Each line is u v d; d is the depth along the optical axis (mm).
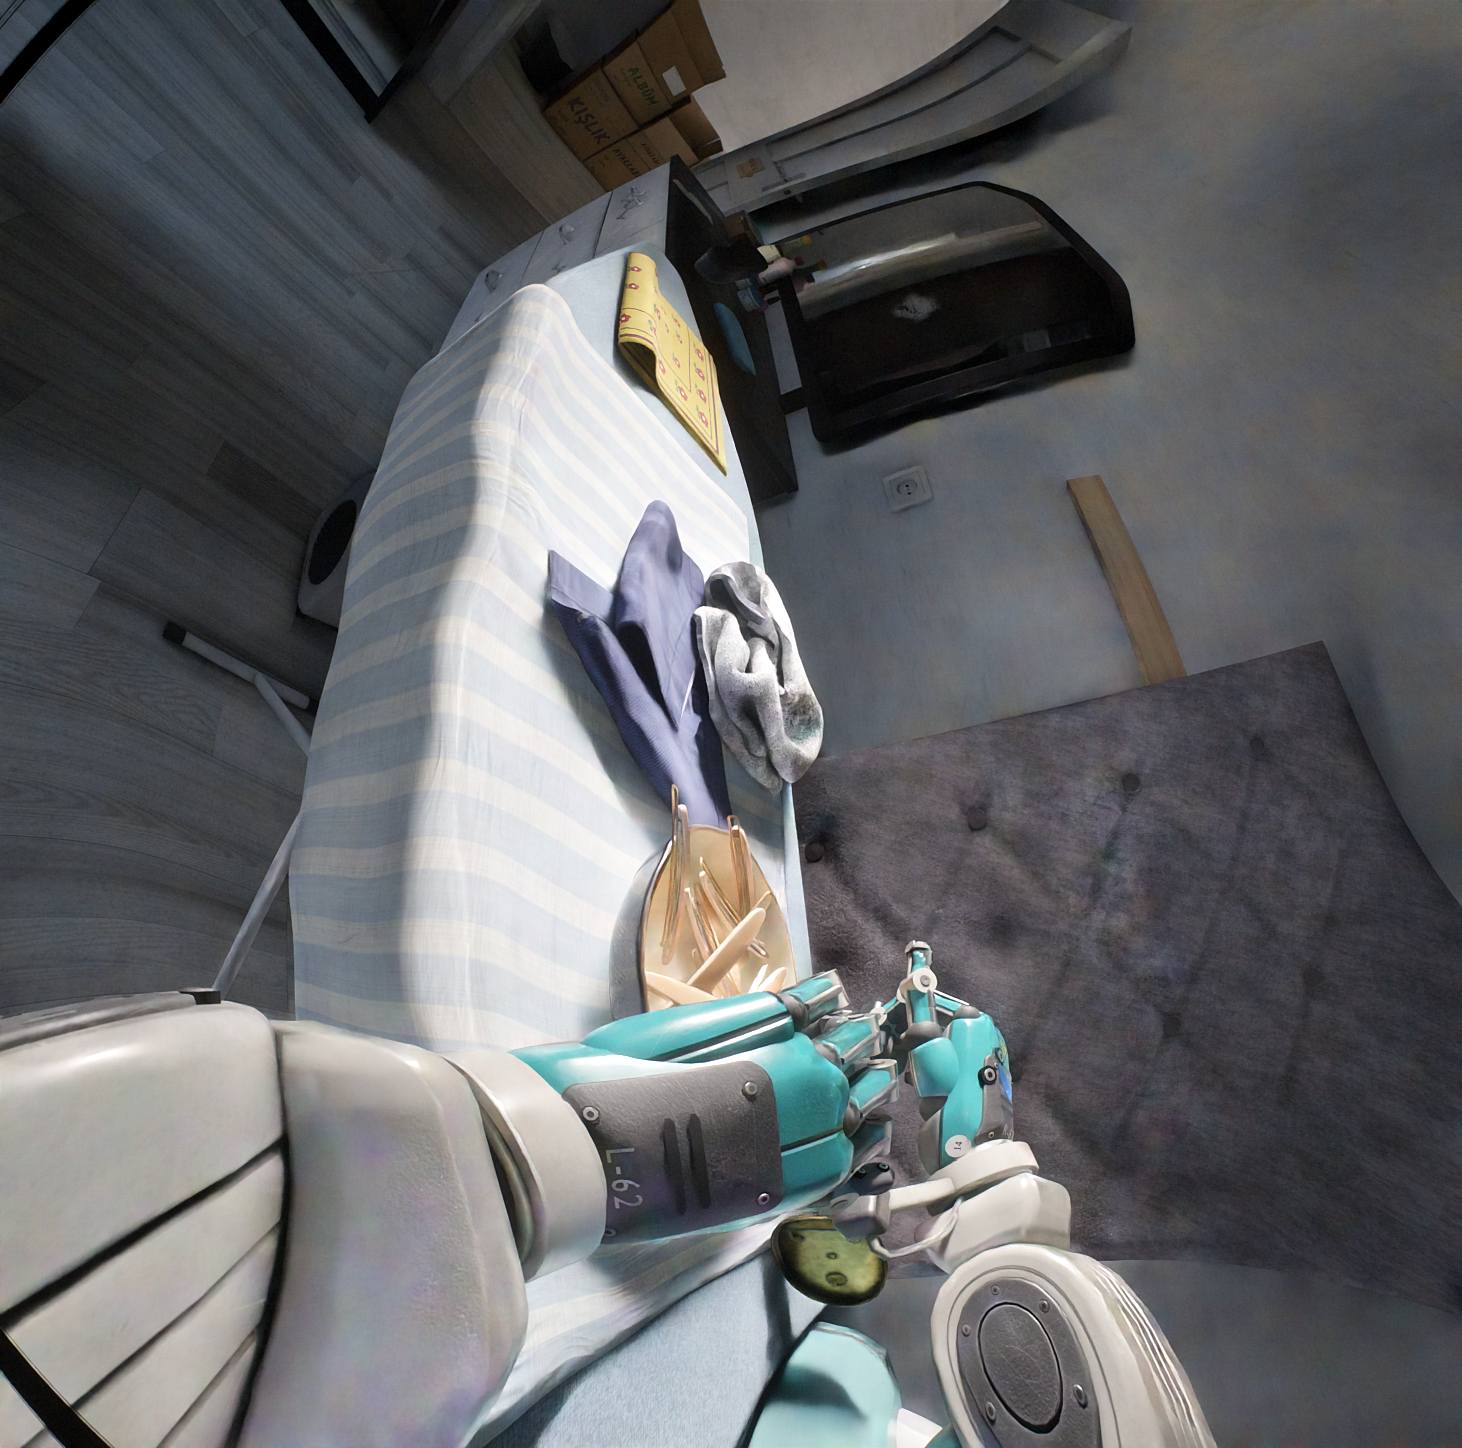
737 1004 128
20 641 629
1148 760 757
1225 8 1367
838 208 1780
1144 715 775
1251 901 637
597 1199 82
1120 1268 609
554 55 2489
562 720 353
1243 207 1100
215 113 1050
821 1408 297
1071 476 1086
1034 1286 138
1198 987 622
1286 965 584
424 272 1588
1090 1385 121
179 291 893
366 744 293
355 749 297
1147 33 1486
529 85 2558
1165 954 653
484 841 274
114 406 771
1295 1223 489
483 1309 58
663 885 357
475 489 337
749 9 2537
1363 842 599
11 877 579
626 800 386
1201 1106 556
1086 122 1461
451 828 262
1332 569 791
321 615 1093
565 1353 193
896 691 1099
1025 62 1497
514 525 342
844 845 839
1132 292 1158
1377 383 843
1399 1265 468
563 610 361
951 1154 204
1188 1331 568
